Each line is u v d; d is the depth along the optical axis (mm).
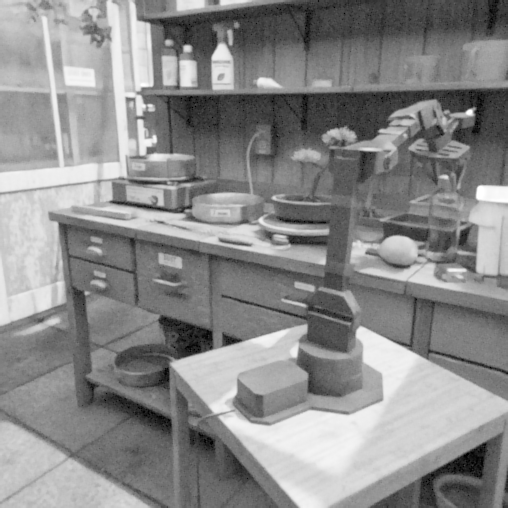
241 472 1733
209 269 1495
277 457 742
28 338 2735
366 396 885
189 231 1564
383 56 1700
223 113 2132
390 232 1427
